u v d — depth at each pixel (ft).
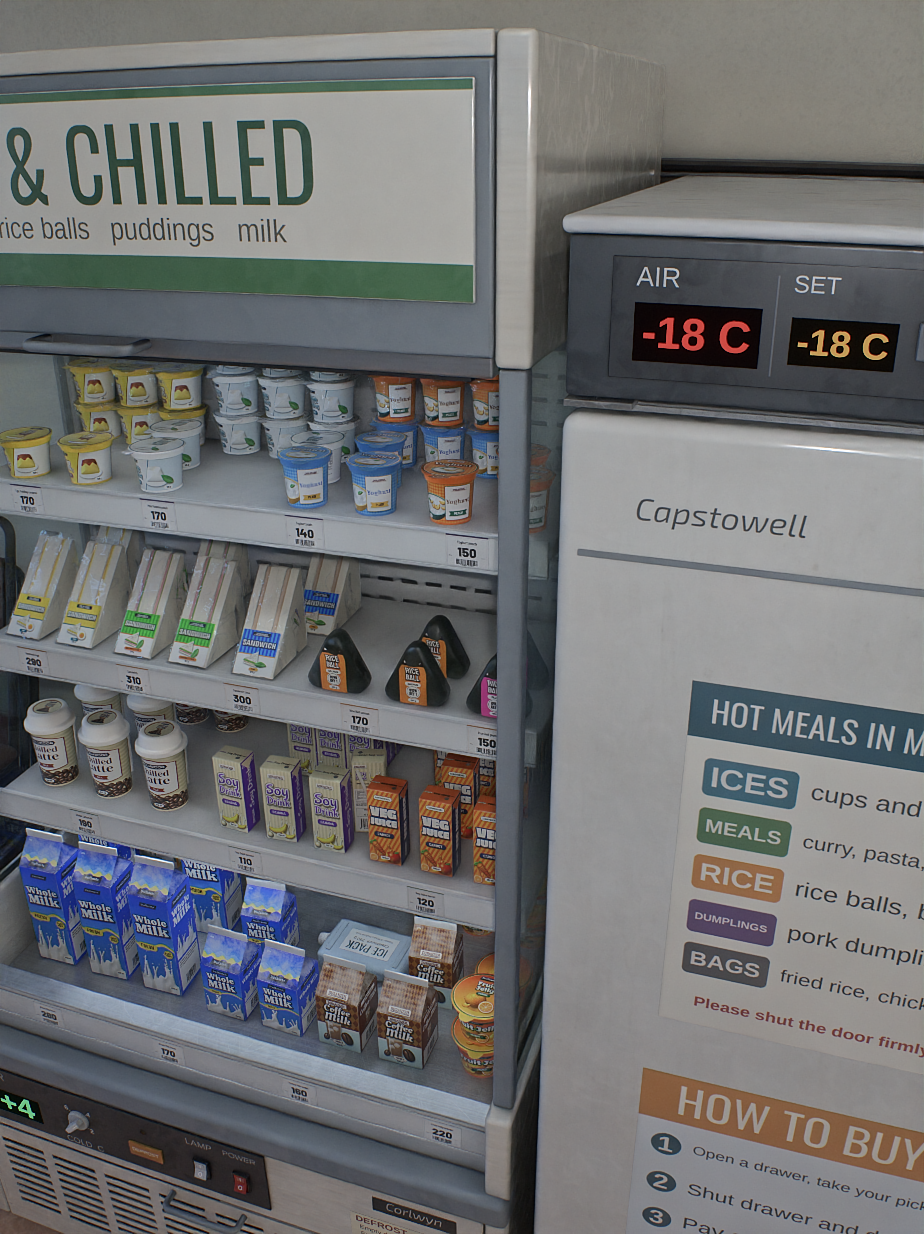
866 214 2.757
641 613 3.066
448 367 3.148
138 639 4.942
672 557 2.967
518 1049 4.511
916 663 2.859
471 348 3.005
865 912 3.219
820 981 3.374
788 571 2.875
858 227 2.498
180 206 3.102
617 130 3.633
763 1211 3.872
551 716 4.451
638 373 2.811
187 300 3.234
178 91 2.962
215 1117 4.731
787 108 4.463
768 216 2.668
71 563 5.228
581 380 2.877
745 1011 3.520
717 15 4.405
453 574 5.339
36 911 5.501
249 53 2.868
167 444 4.671
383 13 4.834
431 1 4.747
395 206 2.898
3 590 6.476
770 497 2.810
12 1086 5.213
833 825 3.136
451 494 4.209
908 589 2.784
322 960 5.573
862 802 3.075
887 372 2.607
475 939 5.784
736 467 2.808
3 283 3.410
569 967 3.691
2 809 5.352
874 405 2.656
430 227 2.891
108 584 5.082
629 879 3.456
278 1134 4.647
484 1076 4.932
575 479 2.968
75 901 5.531
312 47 2.808
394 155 2.843
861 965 3.300
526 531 3.210
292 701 4.573
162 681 4.772
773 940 3.369
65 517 4.705
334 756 5.360
